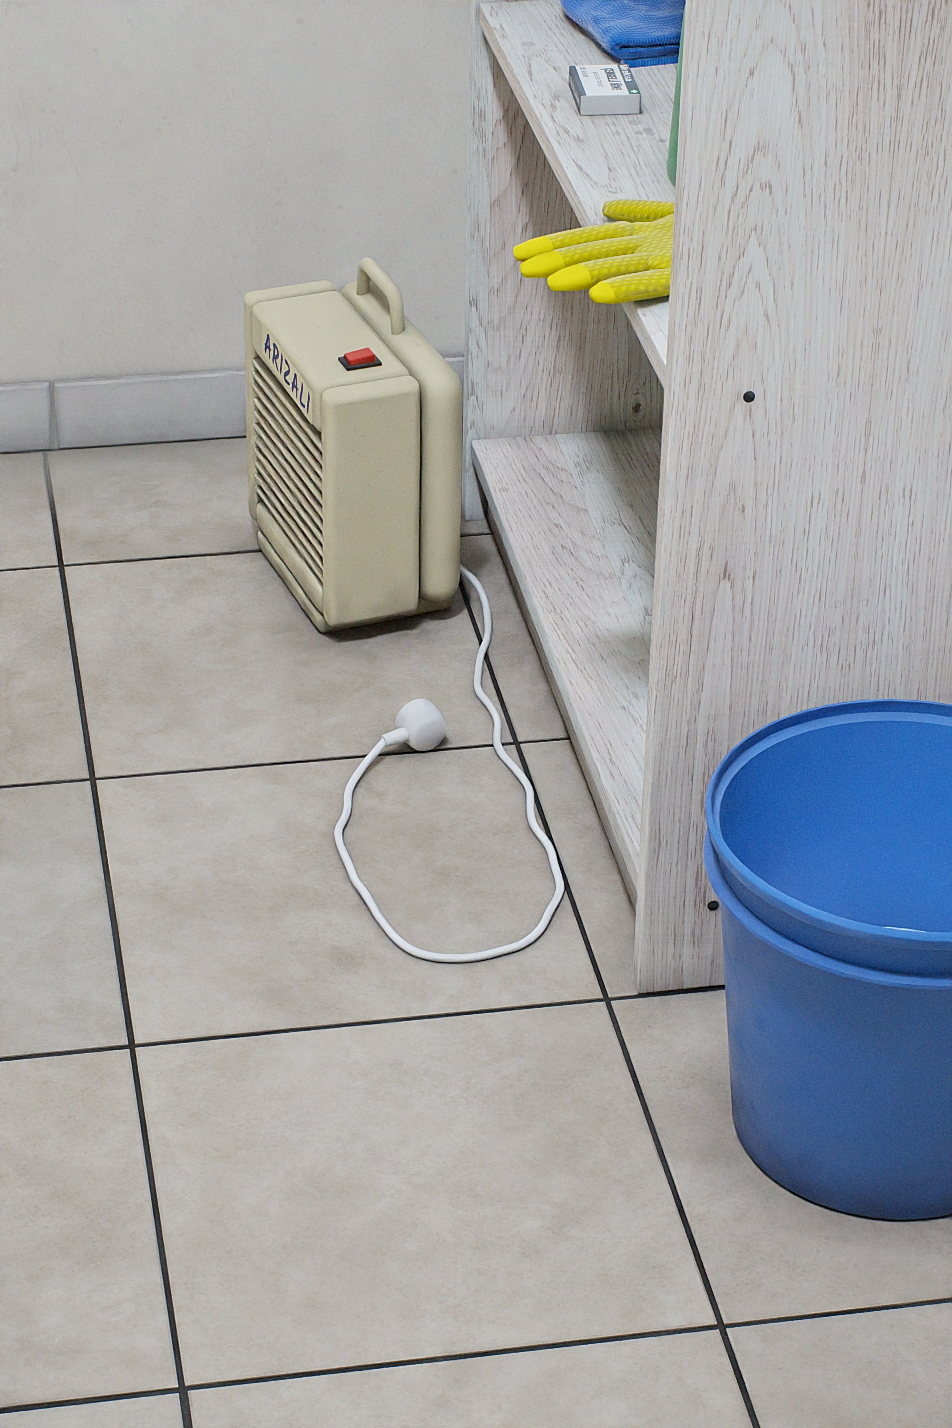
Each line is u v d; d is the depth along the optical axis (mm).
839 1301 1983
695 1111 2134
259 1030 2199
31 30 2691
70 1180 2065
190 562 2735
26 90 2718
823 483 2043
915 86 1906
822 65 1888
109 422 2892
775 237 1943
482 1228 2033
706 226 1930
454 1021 2211
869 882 2157
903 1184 2023
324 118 2780
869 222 1949
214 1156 2087
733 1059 2073
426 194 2836
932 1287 1995
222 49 2730
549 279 2081
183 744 2498
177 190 2791
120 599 2681
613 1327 1960
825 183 1929
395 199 2833
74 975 2247
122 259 2817
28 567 2726
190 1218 2036
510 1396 1909
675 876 2190
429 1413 1896
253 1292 1980
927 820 2132
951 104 1916
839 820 2131
